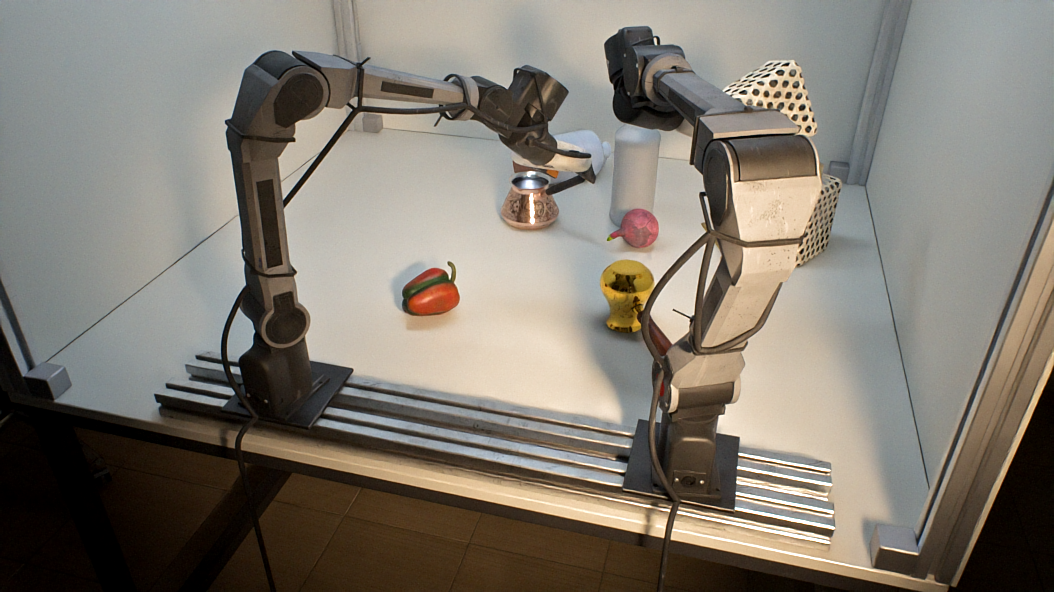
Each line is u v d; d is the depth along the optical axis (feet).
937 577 2.837
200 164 4.845
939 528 2.720
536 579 6.142
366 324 4.212
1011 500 6.868
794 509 2.994
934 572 2.863
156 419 3.562
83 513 4.140
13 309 3.533
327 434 3.344
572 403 3.677
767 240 2.243
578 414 3.612
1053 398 7.929
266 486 5.975
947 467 2.683
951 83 3.825
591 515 3.126
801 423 3.571
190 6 4.557
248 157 2.870
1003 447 2.495
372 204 5.444
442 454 3.226
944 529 2.717
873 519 3.099
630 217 4.843
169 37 4.428
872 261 4.825
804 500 3.002
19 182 3.623
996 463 2.531
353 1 6.139
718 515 3.037
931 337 3.530
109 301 4.273
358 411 3.545
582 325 4.219
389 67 6.393
